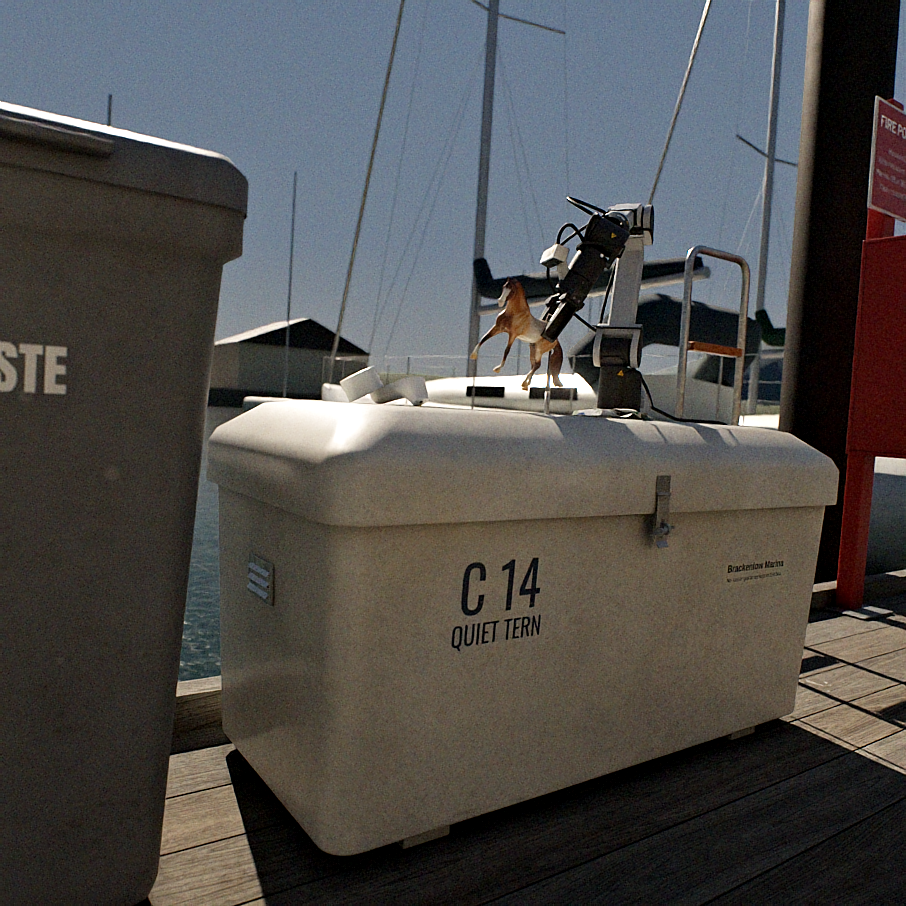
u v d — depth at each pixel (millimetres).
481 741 1076
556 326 1350
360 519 904
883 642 2242
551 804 1199
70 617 778
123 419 778
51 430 742
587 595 1163
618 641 1217
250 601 1176
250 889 944
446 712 1033
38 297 718
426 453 960
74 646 785
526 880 997
